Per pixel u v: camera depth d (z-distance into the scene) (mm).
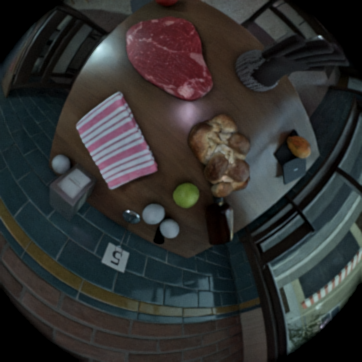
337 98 436
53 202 256
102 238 388
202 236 499
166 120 298
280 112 266
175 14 147
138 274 378
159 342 168
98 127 291
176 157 343
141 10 129
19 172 224
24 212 192
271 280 523
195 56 207
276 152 321
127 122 282
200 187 385
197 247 541
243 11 365
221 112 284
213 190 336
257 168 351
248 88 248
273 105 260
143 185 386
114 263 280
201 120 296
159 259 495
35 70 438
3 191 131
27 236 163
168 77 234
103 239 388
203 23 162
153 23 155
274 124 285
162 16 150
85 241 330
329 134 559
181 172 363
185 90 249
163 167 357
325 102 628
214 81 248
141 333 180
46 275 143
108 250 297
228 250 922
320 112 696
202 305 404
